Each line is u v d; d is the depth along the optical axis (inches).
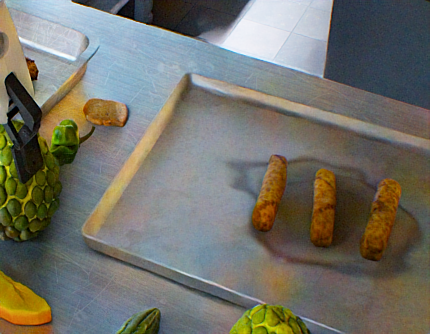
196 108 48.09
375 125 45.60
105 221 41.82
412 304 37.57
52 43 52.28
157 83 50.22
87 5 126.66
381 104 48.18
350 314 37.27
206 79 49.17
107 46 53.17
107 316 37.81
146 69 51.27
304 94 49.05
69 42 51.60
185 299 38.38
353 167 44.15
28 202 39.65
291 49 133.48
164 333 37.04
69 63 51.72
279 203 41.53
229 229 41.19
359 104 48.24
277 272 39.13
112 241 40.84
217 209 42.20
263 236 40.79
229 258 39.84
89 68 51.52
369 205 42.10
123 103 48.93
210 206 42.37
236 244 40.47
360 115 47.52
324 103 48.39
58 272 39.76
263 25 138.64
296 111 47.28
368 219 40.09
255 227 40.83
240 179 43.73
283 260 39.65
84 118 48.03
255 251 40.11
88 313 37.96
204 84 49.29
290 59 131.54
